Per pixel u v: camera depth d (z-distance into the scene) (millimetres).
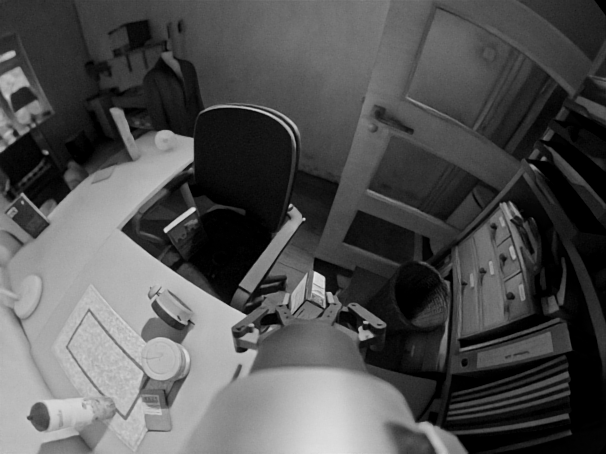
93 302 391
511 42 197
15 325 232
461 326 413
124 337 362
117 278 457
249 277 514
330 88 1259
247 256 806
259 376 59
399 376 384
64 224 530
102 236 532
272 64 1245
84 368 274
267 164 617
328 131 1552
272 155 585
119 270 473
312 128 1588
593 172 136
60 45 928
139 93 1493
